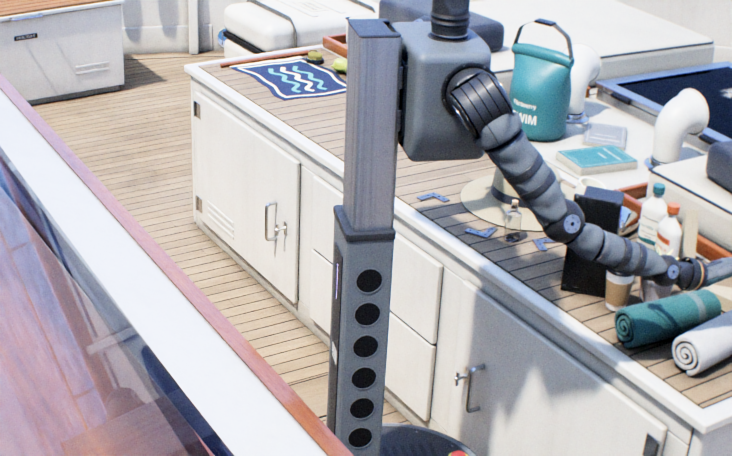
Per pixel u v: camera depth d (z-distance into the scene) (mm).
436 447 2743
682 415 2199
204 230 4270
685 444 2226
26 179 1911
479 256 2778
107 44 5532
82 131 5198
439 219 2948
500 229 2895
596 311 2528
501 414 2775
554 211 2091
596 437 2457
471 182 3141
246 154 3771
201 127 4053
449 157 2201
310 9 5569
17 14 5272
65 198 1892
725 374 2288
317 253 3478
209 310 1645
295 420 1422
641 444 2324
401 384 3182
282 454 1326
